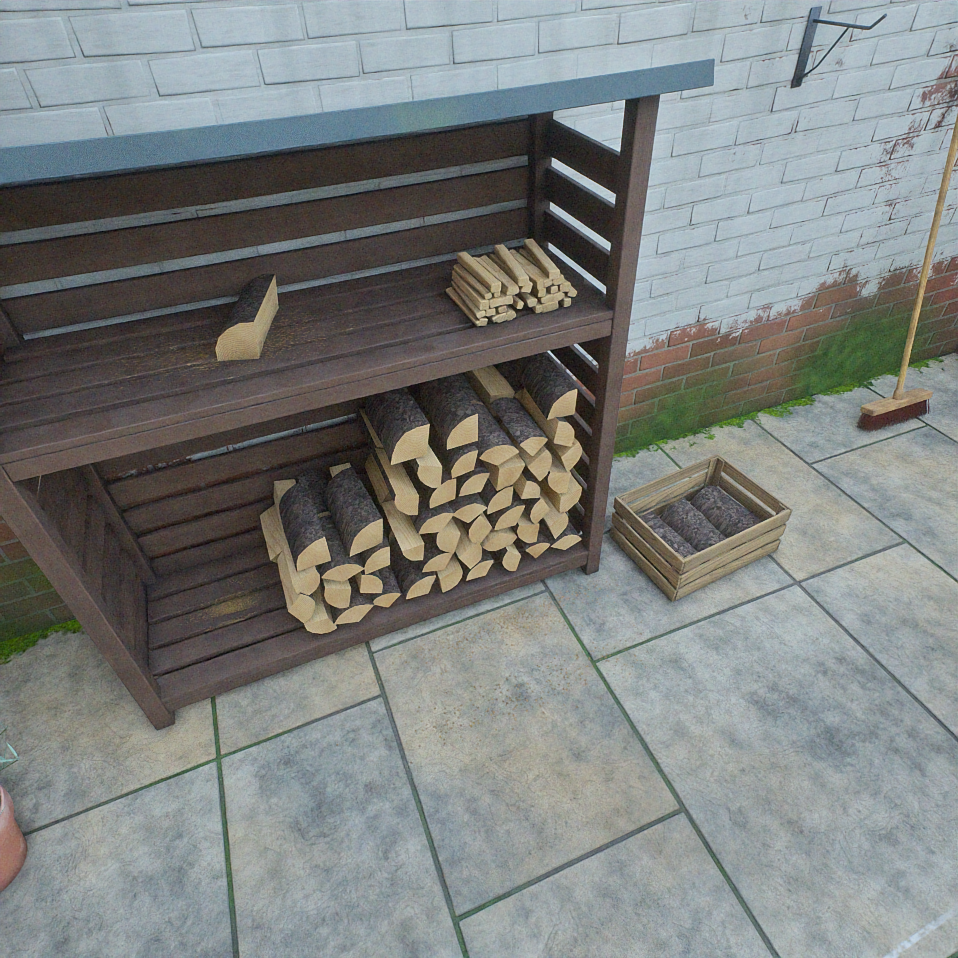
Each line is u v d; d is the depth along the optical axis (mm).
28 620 2107
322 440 2062
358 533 1758
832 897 1513
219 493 2035
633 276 1541
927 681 1902
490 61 1637
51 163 941
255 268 1671
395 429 1648
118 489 1898
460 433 1680
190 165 1497
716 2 1764
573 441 1856
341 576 1813
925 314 2934
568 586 2196
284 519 1860
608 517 2435
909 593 2134
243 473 2078
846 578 2185
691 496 2454
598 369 1739
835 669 1937
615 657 1987
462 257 1600
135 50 1372
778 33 1882
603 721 1837
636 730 1819
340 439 2086
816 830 1616
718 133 1996
